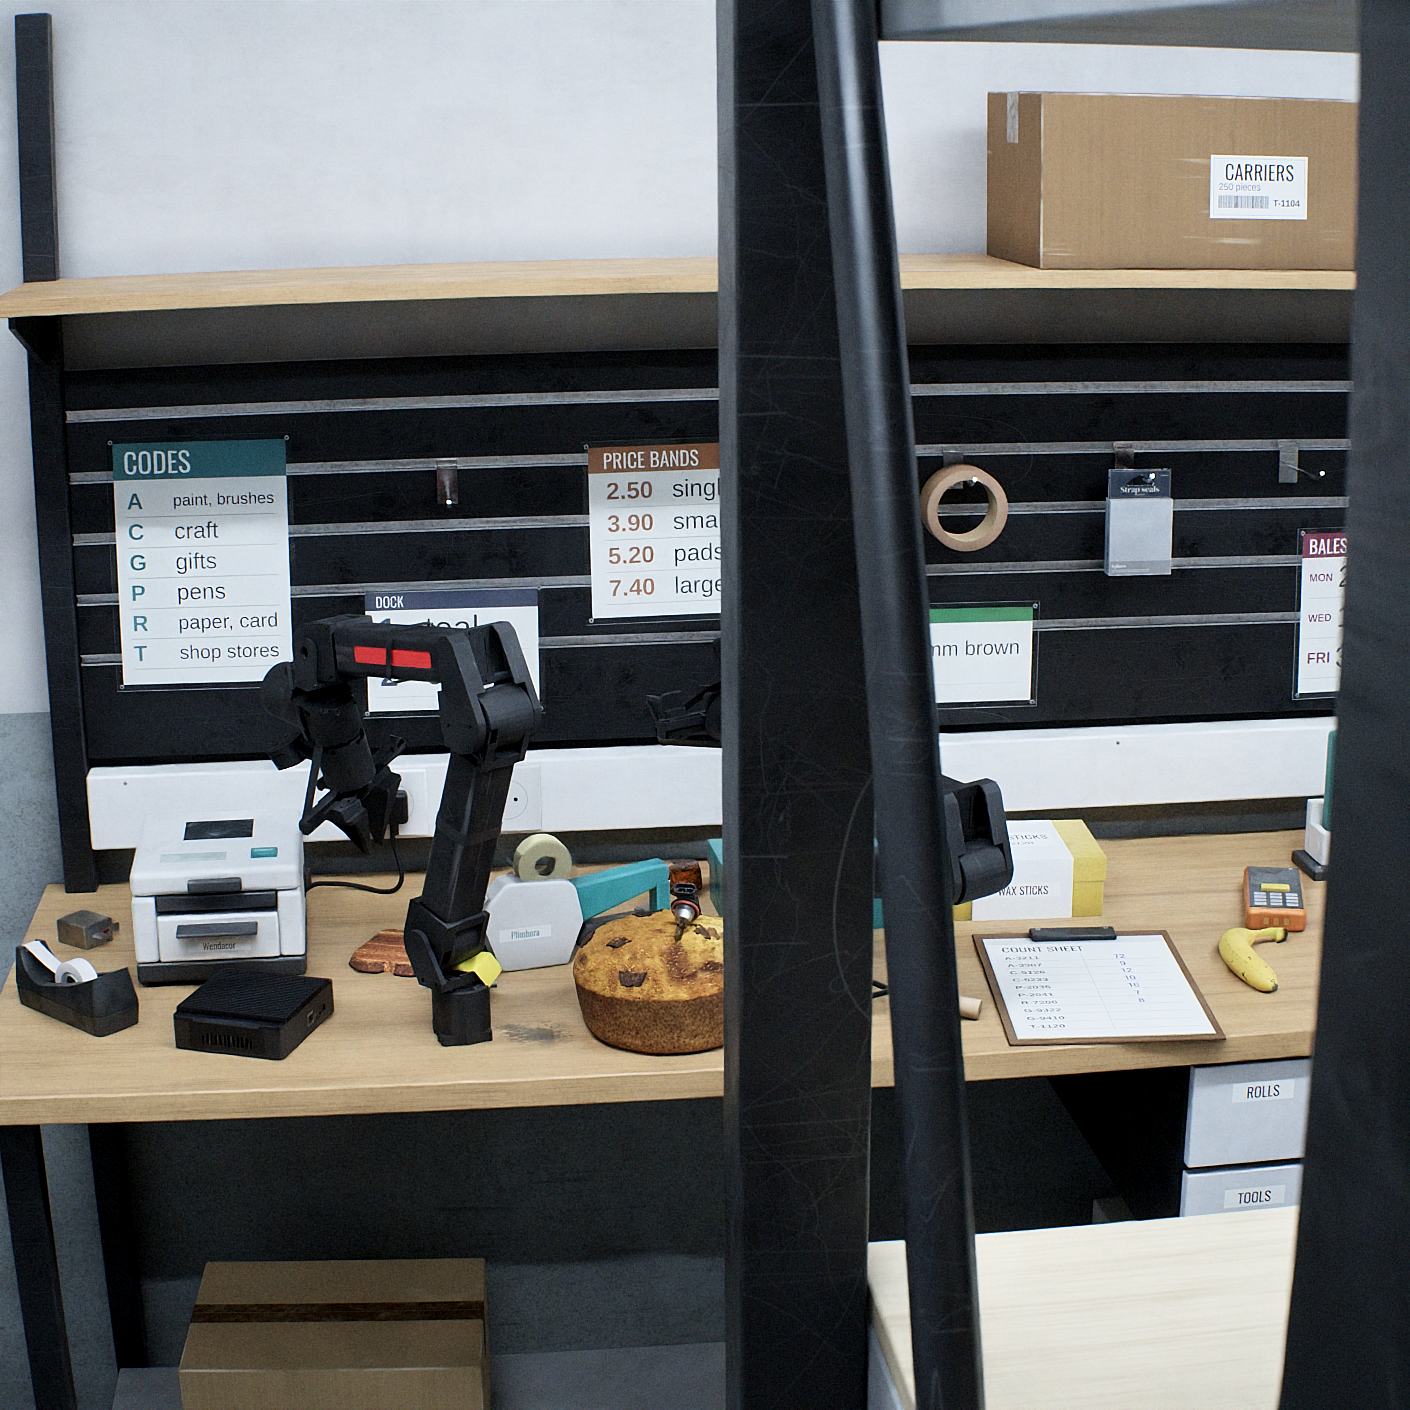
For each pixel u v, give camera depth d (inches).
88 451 110.82
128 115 108.81
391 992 102.98
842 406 26.04
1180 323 117.20
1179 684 120.04
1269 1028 97.67
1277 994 101.33
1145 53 113.57
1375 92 8.15
